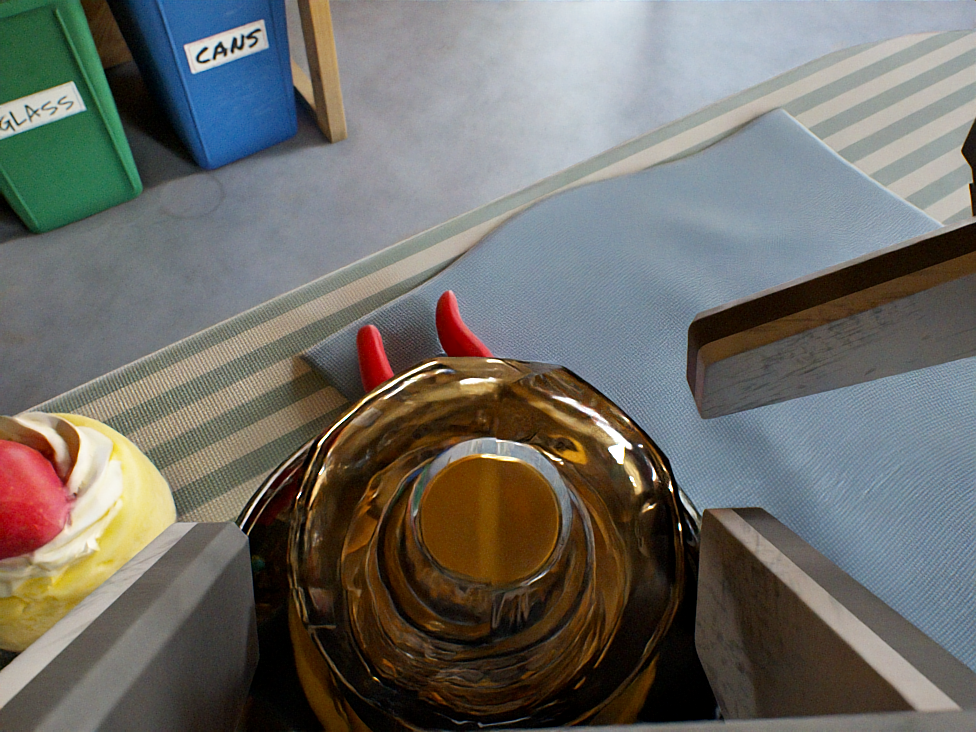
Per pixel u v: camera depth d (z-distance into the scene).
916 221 0.400
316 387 0.328
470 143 1.694
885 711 0.055
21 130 1.301
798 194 0.407
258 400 0.323
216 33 1.373
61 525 0.234
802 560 0.079
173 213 1.538
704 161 0.415
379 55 1.842
